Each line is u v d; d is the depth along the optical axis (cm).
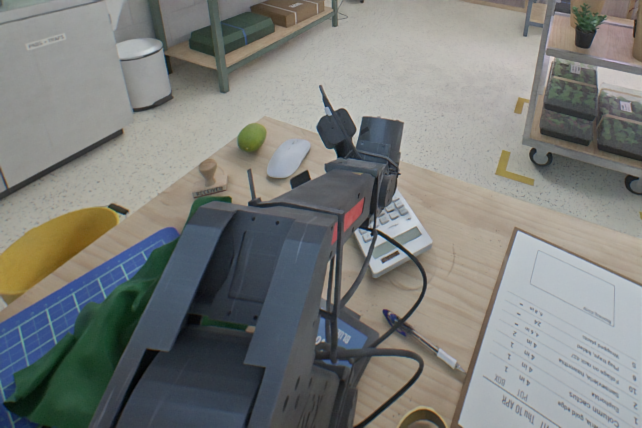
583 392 49.1
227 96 239.8
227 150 83.3
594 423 46.6
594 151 189.3
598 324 56.4
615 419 47.1
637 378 51.0
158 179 176.7
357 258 62.9
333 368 37.7
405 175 80.7
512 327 55.0
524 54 330.2
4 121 153.5
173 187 73.3
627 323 56.9
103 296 55.4
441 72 290.2
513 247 66.6
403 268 62.0
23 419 43.3
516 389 48.7
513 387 48.9
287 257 22.0
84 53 173.3
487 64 308.0
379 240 64.0
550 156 199.3
